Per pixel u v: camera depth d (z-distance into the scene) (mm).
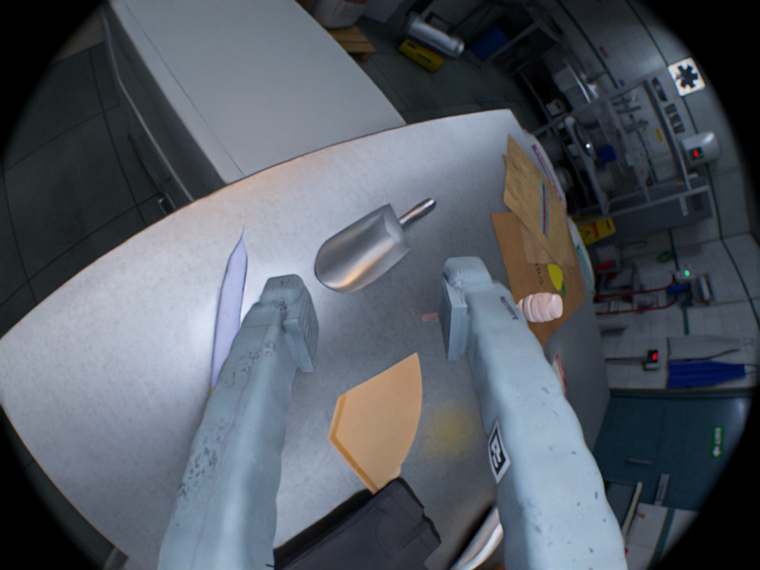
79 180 650
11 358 95
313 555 179
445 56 1633
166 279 181
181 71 262
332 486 223
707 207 1774
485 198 405
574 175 3431
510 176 461
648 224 2564
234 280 162
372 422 253
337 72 400
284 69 347
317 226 254
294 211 244
